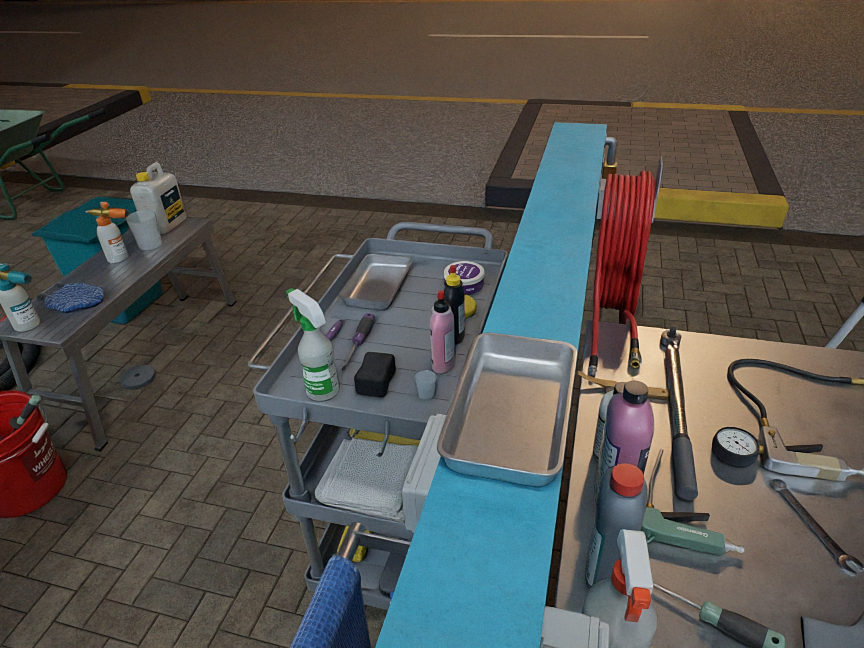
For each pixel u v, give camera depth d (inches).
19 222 165.93
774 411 46.53
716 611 33.18
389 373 53.57
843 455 42.78
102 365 113.05
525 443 28.81
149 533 82.55
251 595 74.63
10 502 83.82
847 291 122.07
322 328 61.31
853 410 46.26
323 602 25.89
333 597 26.21
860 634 32.52
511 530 25.17
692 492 39.49
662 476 41.97
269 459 92.45
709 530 37.29
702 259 134.54
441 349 53.17
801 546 37.21
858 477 41.20
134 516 85.00
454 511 26.06
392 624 22.18
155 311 126.96
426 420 47.67
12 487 82.66
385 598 64.49
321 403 49.72
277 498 86.39
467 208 161.30
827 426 45.05
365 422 49.35
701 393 48.47
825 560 36.39
